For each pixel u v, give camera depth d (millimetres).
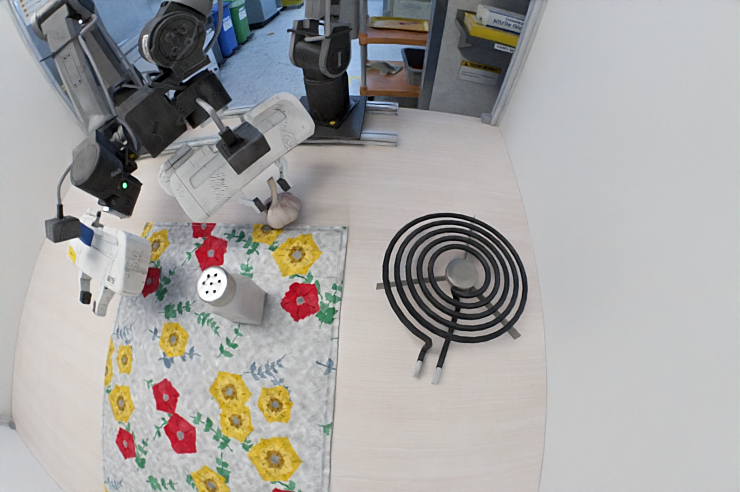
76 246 231
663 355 117
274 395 275
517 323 317
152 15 1207
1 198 198
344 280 343
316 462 242
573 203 267
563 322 272
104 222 385
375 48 2091
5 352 190
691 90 74
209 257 349
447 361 299
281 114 292
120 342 285
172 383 269
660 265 135
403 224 379
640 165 154
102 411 231
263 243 360
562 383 248
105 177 203
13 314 243
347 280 343
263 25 2601
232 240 361
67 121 373
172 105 199
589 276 233
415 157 437
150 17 1199
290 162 431
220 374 281
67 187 436
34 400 195
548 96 296
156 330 299
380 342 310
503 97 419
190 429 245
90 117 202
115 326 294
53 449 163
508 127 442
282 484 226
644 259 155
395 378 291
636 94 139
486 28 658
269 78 1853
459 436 259
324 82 363
